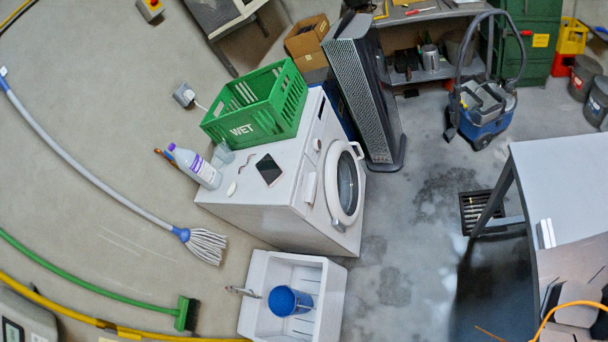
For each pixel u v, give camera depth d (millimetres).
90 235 399
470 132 1411
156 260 649
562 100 1380
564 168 420
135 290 511
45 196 246
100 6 386
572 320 182
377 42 1070
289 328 1126
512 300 841
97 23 399
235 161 913
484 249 1081
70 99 353
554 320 206
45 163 258
